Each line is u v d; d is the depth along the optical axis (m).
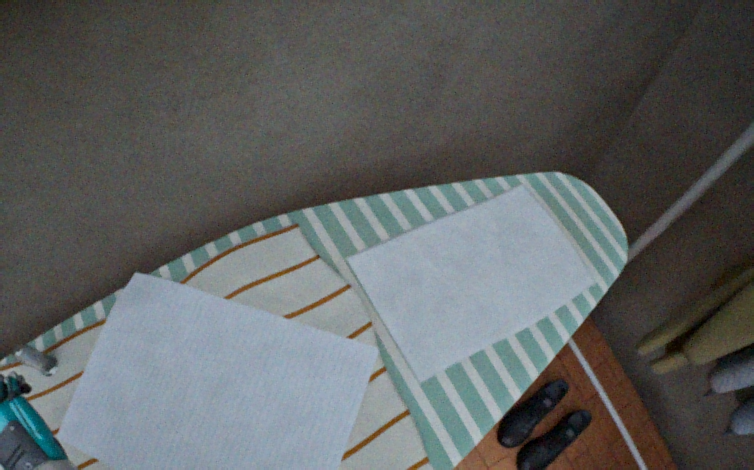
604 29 0.507
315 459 0.400
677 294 0.972
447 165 0.707
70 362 0.427
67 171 0.354
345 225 0.481
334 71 0.416
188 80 0.342
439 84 0.506
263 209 0.583
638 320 1.161
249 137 0.450
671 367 0.578
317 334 0.438
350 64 0.416
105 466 0.394
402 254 0.469
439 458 0.403
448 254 0.470
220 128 0.417
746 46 0.473
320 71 0.408
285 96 0.419
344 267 0.464
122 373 0.424
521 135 0.720
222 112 0.398
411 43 0.421
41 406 0.411
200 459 0.398
